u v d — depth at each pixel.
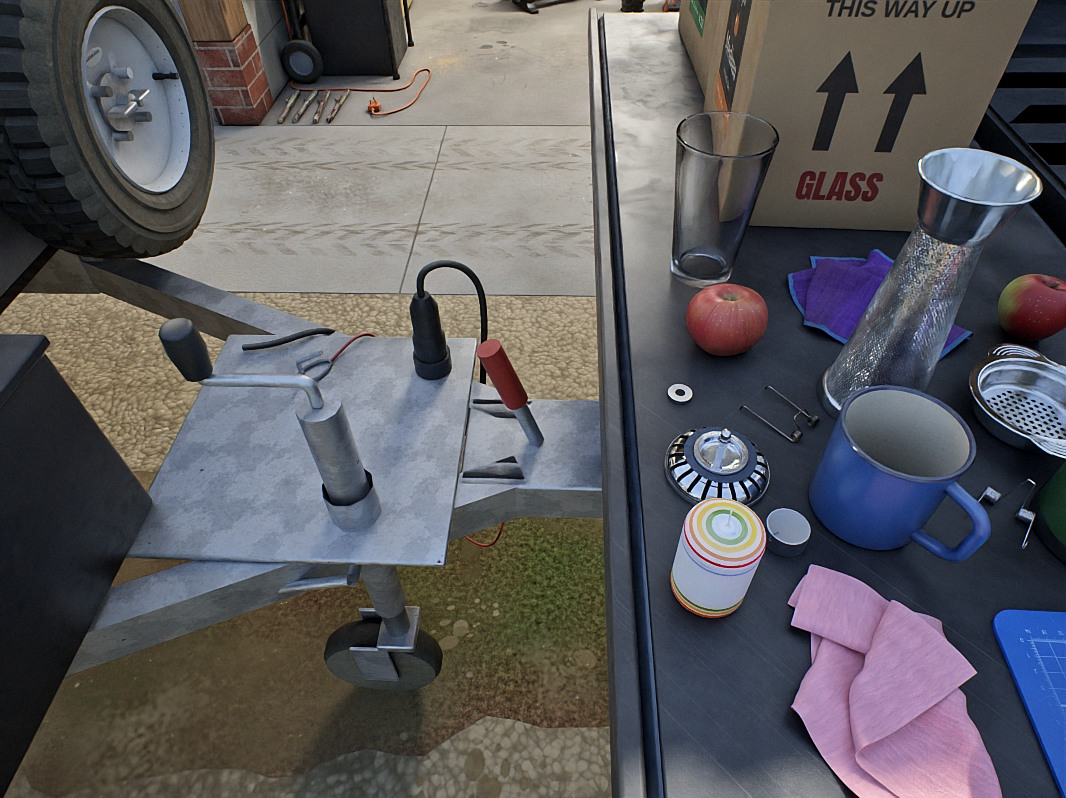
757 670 0.430
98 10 0.998
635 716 0.408
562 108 2.871
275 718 1.211
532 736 1.183
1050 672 0.423
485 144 2.665
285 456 0.917
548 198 2.384
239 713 1.218
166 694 1.244
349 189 2.452
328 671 1.267
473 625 1.321
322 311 1.988
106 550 0.777
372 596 0.974
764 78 0.653
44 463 0.681
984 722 0.406
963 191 0.468
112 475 0.785
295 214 2.345
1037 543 0.487
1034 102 0.937
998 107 0.929
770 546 0.485
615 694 0.419
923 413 0.477
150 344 1.906
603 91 1.049
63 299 2.049
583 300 1.998
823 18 0.611
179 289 1.189
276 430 0.949
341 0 2.916
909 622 0.425
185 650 1.299
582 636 1.303
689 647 0.441
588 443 0.936
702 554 0.408
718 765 0.393
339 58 3.090
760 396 0.590
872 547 0.482
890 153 0.694
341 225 2.292
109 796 1.132
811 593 0.452
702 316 0.593
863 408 0.487
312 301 2.020
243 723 1.207
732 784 0.386
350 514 0.807
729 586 0.420
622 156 0.885
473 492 0.883
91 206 0.989
